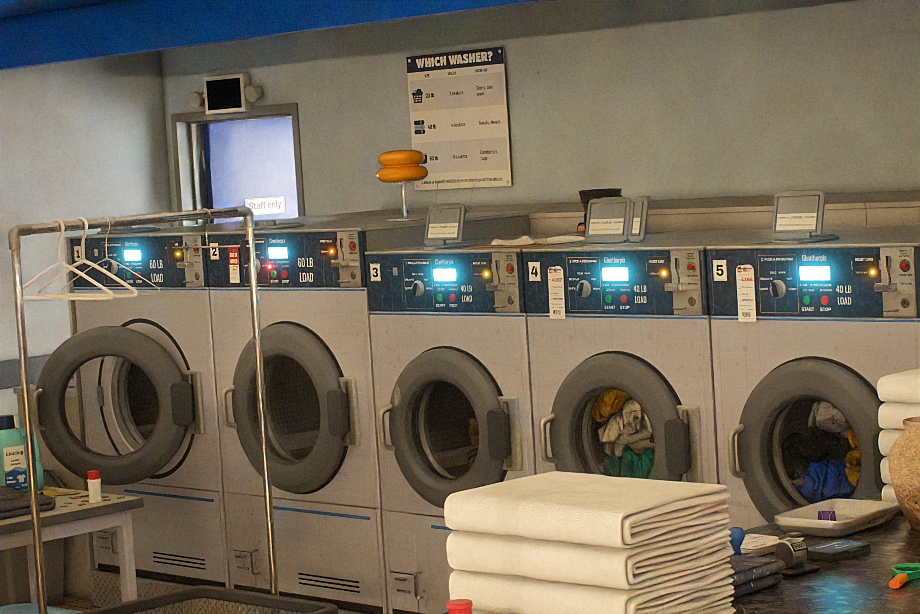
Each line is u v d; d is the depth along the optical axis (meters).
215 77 10.924
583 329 6.971
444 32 9.817
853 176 8.326
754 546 3.798
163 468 8.630
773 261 6.411
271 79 10.696
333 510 7.919
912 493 3.895
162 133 11.313
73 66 10.912
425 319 7.485
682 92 8.880
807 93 8.442
